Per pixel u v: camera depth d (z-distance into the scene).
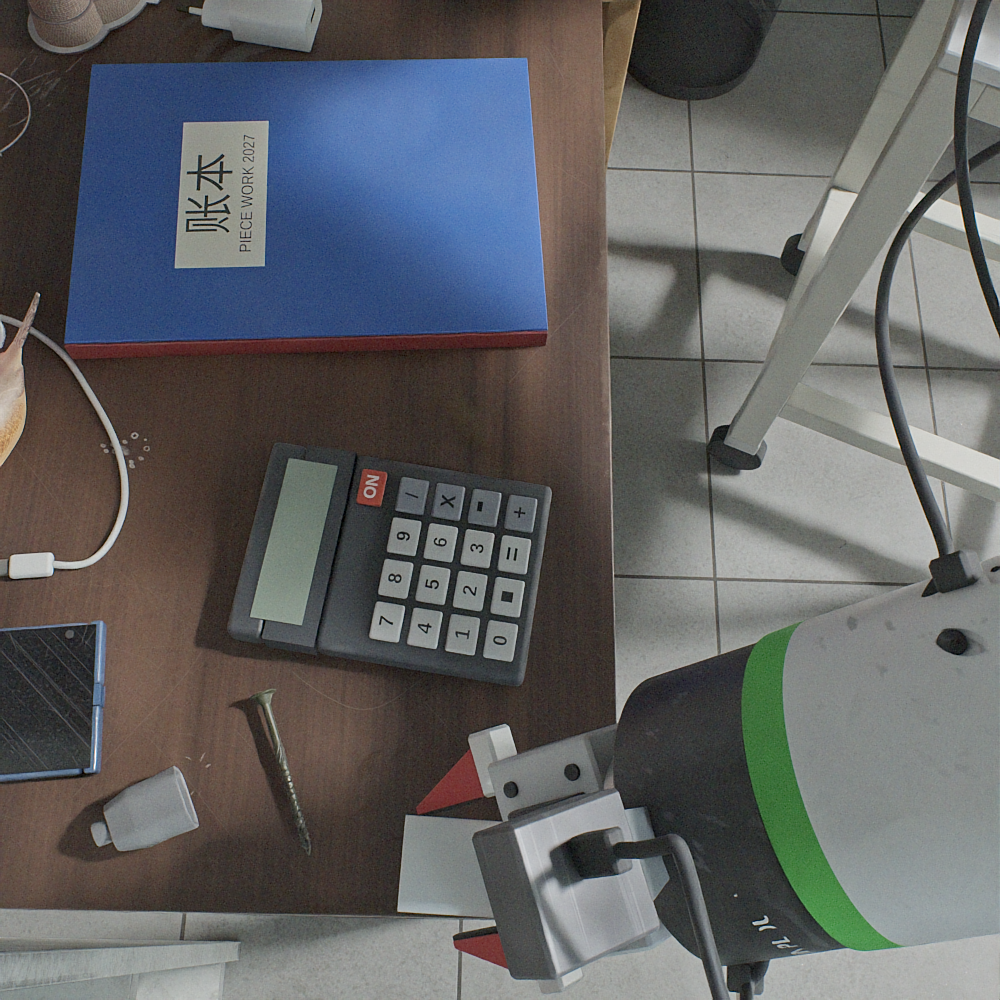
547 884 0.314
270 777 0.547
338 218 0.647
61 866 0.529
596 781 0.400
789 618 1.364
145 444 0.609
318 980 1.199
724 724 0.349
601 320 0.647
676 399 1.467
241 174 0.655
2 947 0.691
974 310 1.533
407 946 1.215
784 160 1.613
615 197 1.579
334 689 0.564
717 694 0.360
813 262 1.307
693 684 0.373
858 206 0.922
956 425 1.468
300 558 0.569
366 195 0.653
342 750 0.553
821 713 0.326
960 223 1.334
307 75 0.683
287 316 0.622
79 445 0.607
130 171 0.653
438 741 0.556
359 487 0.582
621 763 0.369
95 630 0.561
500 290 0.633
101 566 0.583
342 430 0.616
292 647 0.562
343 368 0.630
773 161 1.612
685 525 1.403
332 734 0.556
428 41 0.717
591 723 0.562
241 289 0.627
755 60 1.642
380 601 0.563
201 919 1.217
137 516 0.593
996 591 0.312
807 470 1.437
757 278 1.539
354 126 0.671
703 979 1.213
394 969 1.206
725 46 1.681
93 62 0.701
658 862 0.349
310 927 1.218
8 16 0.712
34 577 0.579
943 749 0.300
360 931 1.218
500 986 1.203
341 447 0.612
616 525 1.400
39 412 0.613
